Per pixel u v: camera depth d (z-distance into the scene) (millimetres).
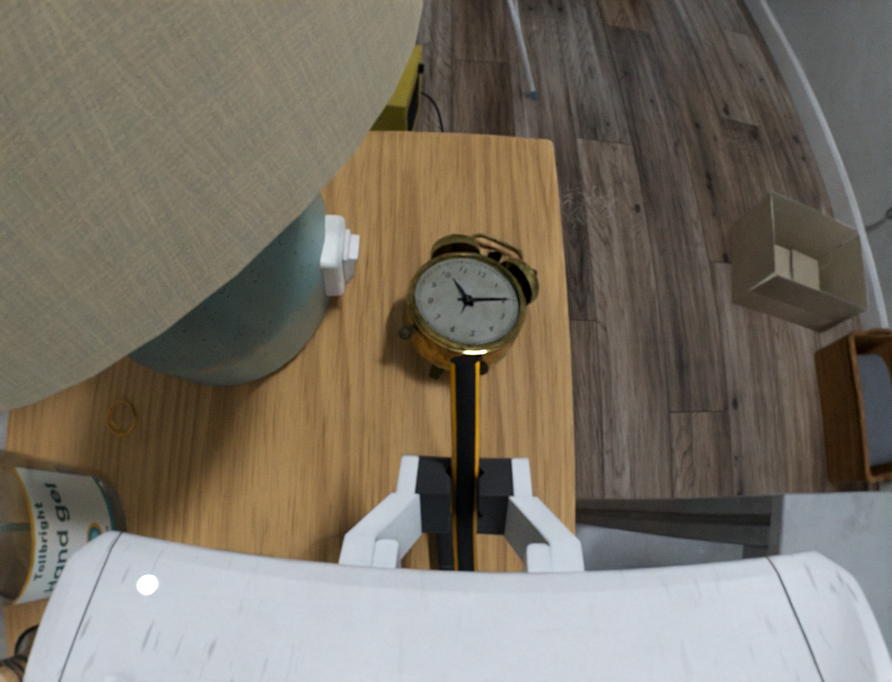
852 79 1087
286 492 241
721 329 1144
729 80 1378
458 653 92
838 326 1171
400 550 141
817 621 88
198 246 71
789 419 1096
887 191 1039
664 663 87
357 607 101
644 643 91
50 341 64
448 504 142
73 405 244
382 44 81
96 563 104
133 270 65
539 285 275
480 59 1316
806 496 313
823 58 1194
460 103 1267
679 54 1388
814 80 1267
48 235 50
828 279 1151
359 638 95
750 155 1295
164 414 246
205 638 92
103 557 105
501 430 254
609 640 93
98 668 81
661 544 866
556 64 1328
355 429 251
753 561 106
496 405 257
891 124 972
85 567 102
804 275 1188
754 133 1322
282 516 238
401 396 256
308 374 256
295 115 70
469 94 1277
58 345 66
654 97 1322
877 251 1109
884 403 991
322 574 108
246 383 253
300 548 234
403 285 271
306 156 78
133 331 75
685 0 1484
